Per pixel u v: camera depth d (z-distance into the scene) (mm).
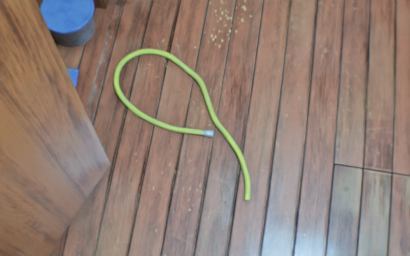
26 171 854
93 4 1318
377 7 1449
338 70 1375
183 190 1253
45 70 741
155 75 1357
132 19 1414
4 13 583
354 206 1249
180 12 1425
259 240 1216
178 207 1239
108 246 1203
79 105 915
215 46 1390
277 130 1312
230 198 1249
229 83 1354
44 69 737
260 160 1284
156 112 1323
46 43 704
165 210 1236
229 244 1213
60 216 1121
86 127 998
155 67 1365
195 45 1390
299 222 1233
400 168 1284
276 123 1320
